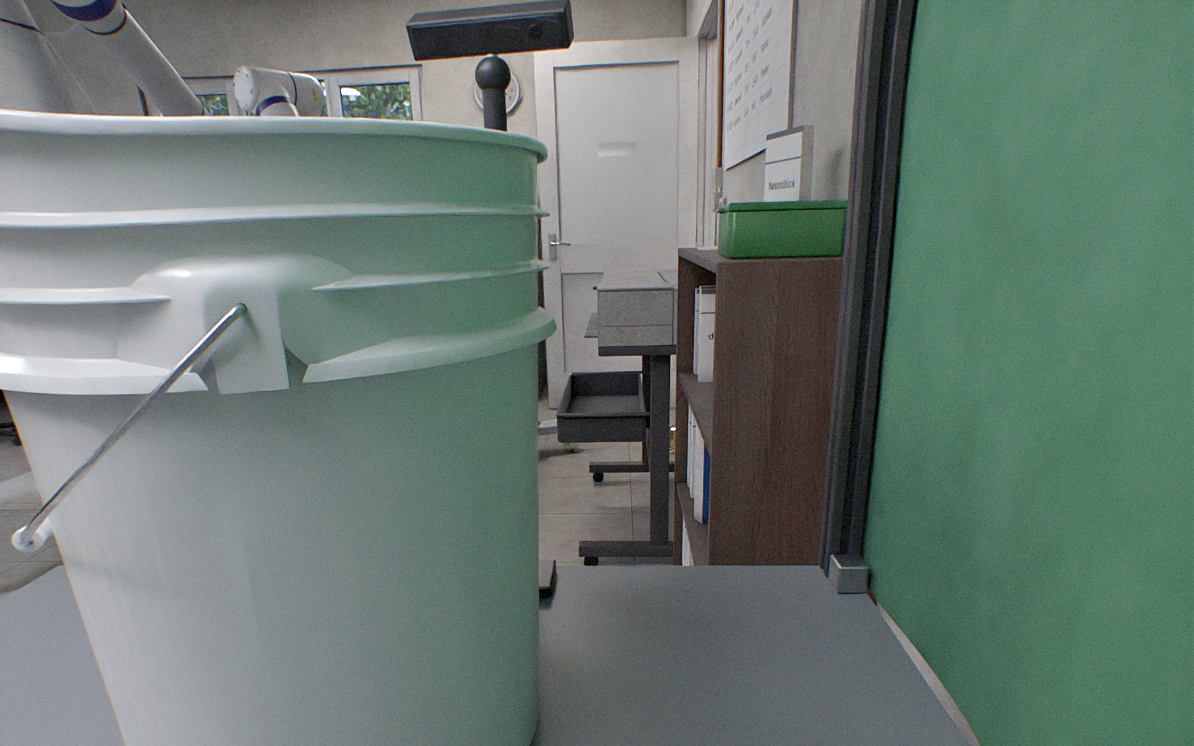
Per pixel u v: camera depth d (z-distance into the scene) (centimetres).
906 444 57.6
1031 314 39.8
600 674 55.1
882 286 59.9
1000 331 43.5
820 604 64.1
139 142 25.6
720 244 137.9
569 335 450.9
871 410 63.2
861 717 49.2
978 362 46.4
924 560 55.1
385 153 28.7
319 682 34.4
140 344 28.0
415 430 32.8
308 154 27.2
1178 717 30.9
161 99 183.8
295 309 27.8
